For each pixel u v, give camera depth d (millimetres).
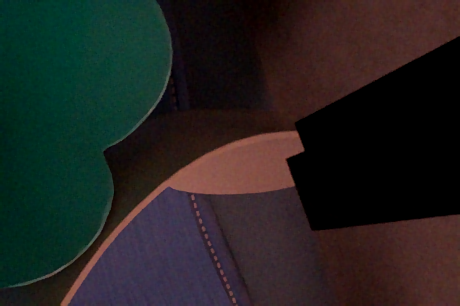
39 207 219
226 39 381
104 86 223
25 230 216
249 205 397
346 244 443
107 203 205
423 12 341
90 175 214
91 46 230
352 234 436
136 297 365
